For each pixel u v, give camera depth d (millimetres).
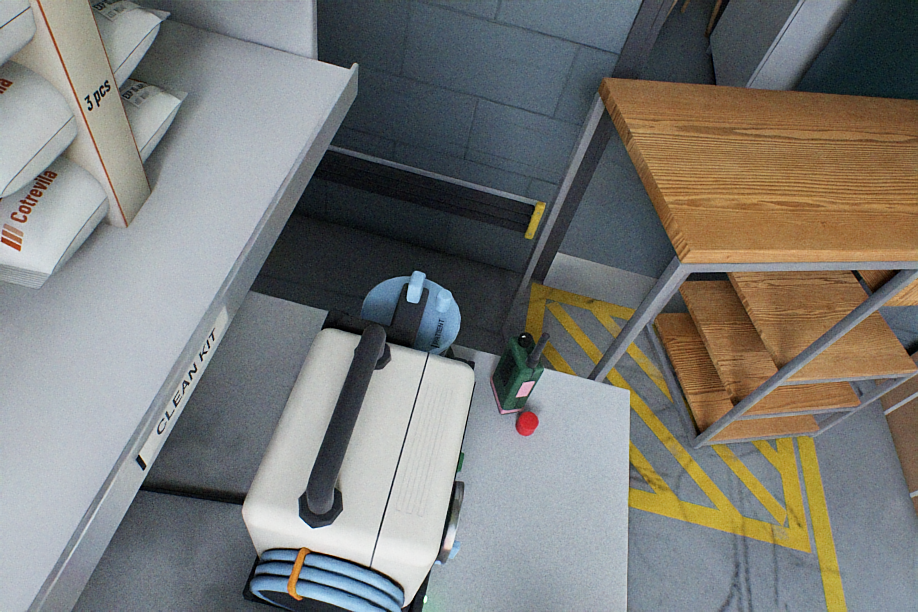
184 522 677
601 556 739
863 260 1102
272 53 555
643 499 1764
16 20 274
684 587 1631
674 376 2061
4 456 304
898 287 1212
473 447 796
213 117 487
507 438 813
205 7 542
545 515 758
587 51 1516
